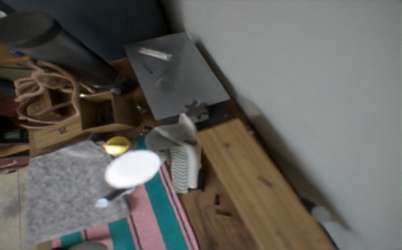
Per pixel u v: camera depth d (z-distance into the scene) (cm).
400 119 6.5
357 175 10.1
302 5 7.9
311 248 10.5
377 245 11.6
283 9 9.0
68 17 21.3
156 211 18.3
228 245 17.3
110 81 25.1
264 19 10.8
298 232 10.8
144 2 26.2
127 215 17.6
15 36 14.2
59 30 15.4
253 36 12.9
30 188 18.1
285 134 16.1
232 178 12.2
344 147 9.9
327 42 7.7
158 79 21.7
